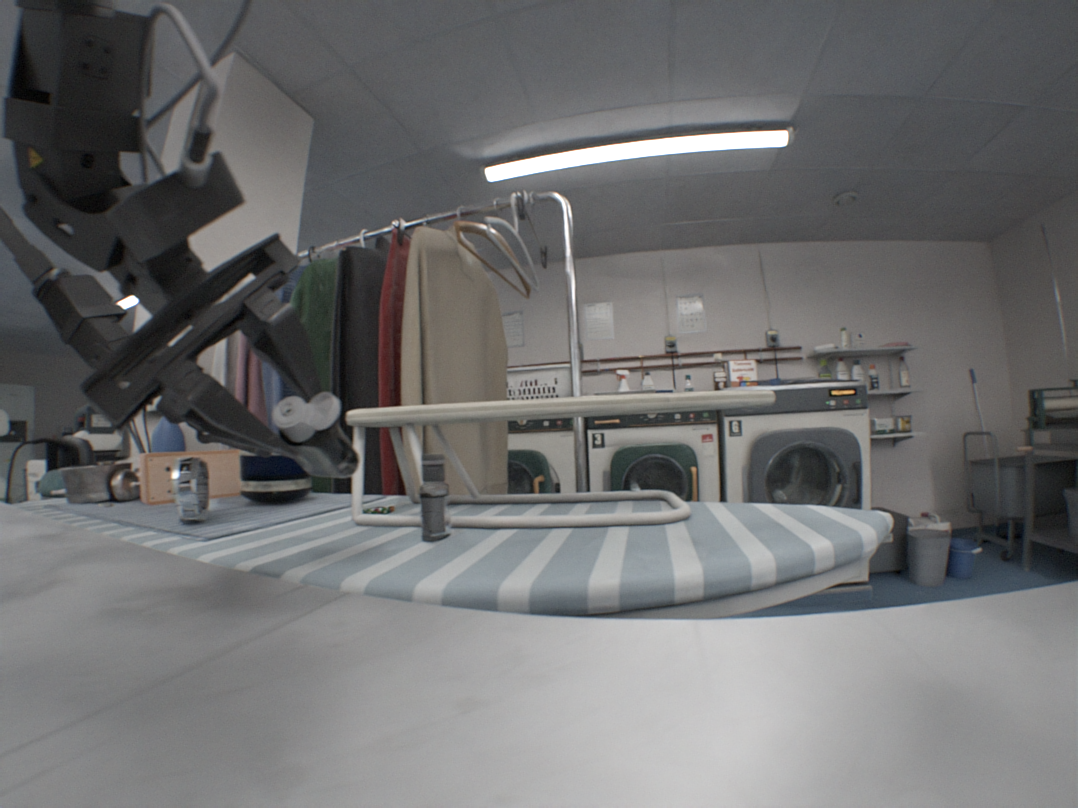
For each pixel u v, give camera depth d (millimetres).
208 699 68
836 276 2765
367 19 1039
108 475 490
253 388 895
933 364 2553
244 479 502
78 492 456
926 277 2565
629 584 230
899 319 2631
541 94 1488
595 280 3239
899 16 906
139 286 173
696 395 401
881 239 2647
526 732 67
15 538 166
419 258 794
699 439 2142
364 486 861
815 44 1112
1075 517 1396
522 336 3374
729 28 1108
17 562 129
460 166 1968
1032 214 1892
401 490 864
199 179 123
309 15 976
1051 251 1811
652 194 2302
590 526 371
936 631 77
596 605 227
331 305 937
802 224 2559
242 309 221
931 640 74
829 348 2629
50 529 198
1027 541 1636
